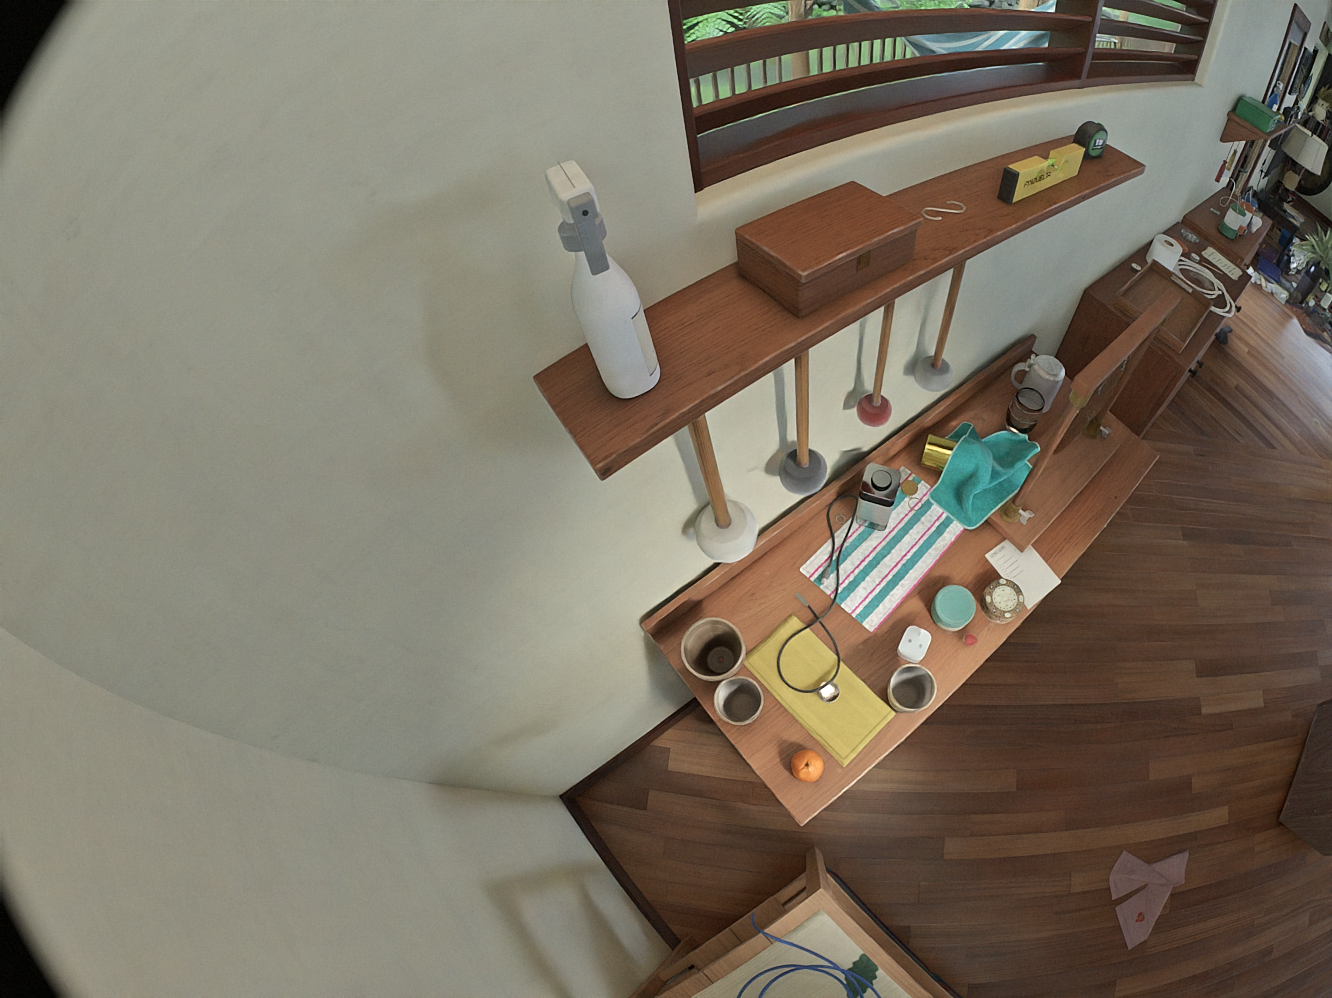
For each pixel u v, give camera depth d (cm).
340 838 53.0
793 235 50.7
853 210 53.1
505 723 95.2
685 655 94.3
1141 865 137.8
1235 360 254.8
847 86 57.5
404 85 23.3
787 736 95.8
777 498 108.4
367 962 38.9
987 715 170.3
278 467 34.3
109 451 18.3
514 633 78.0
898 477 105.8
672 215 48.3
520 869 96.7
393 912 51.7
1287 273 309.5
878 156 59.3
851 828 154.1
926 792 159.1
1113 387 101.9
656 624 102.5
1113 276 154.5
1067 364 174.4
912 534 115.1
